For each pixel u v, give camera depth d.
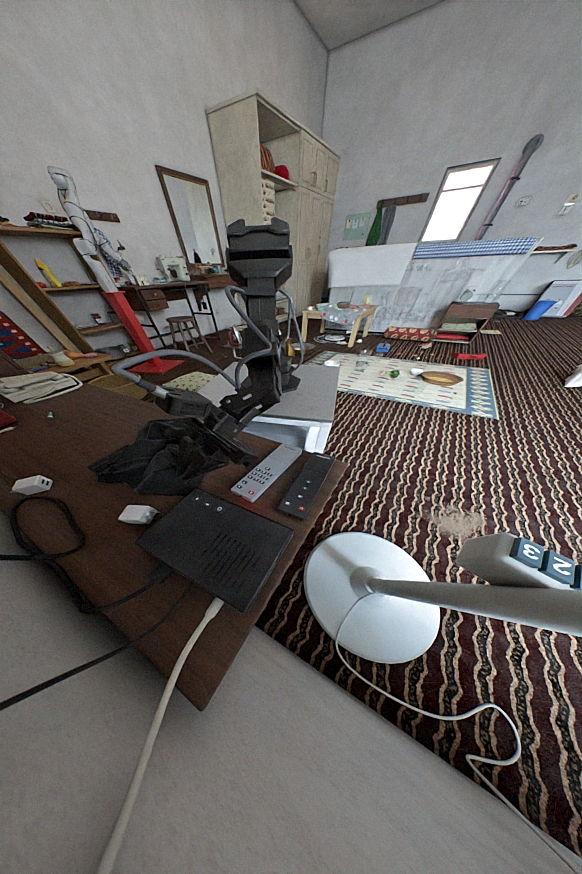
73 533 0.308
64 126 1.448
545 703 0.452
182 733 0.180
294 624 0.566
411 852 0.189
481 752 0.410
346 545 0.697
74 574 0.265
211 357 2.346
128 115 1.644
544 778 0.387
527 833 0.320
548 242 3.023
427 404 1.413
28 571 0.274
